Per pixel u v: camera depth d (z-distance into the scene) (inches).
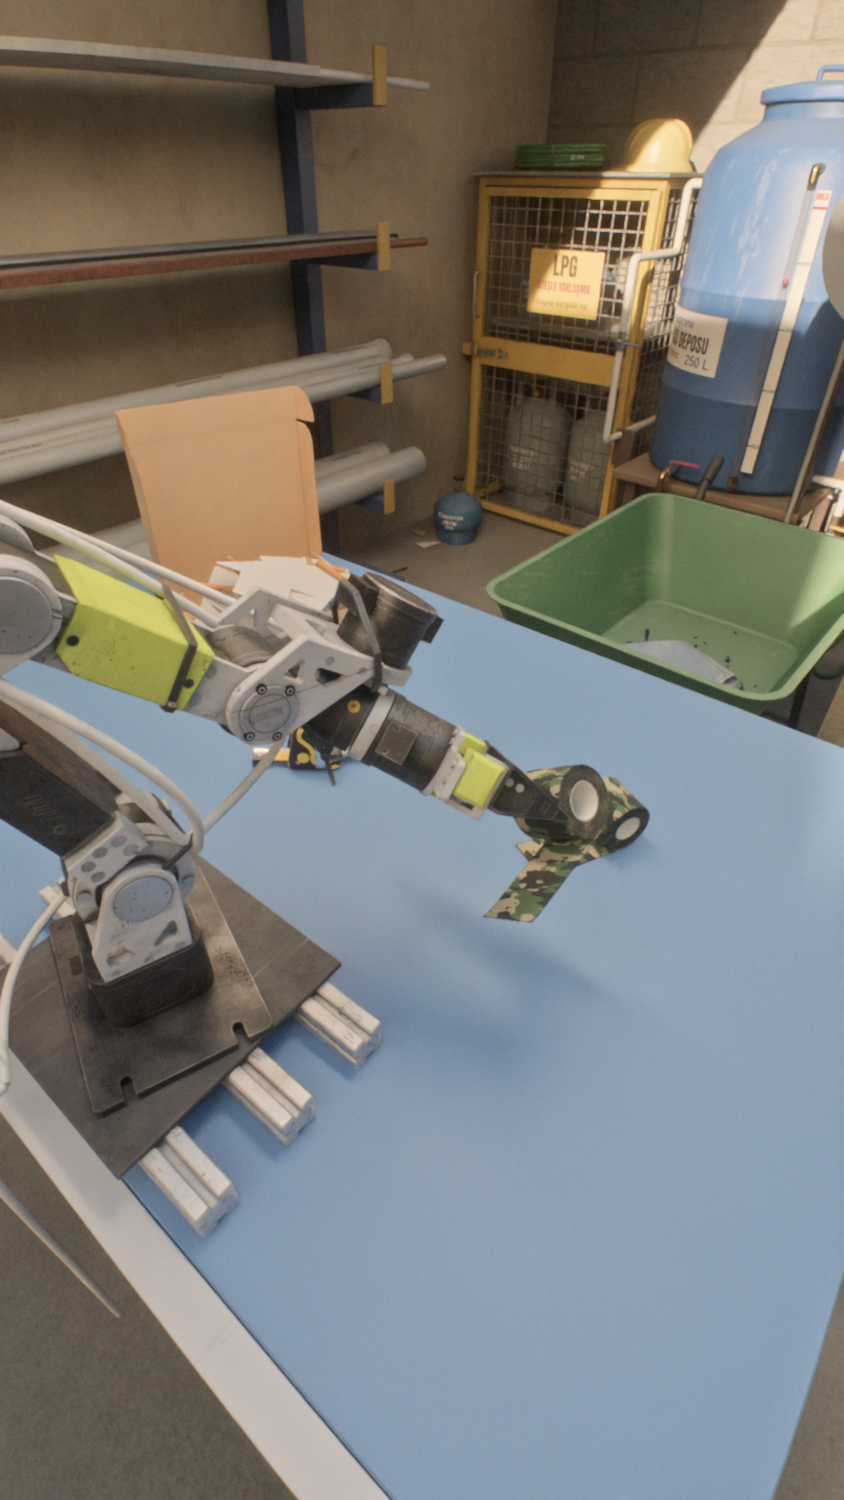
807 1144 19.67
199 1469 35.04
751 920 25.57
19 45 49.93
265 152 81.33
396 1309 16.79
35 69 62.84
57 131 66.02
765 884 26.86
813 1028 22.35
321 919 25.57
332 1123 20.09
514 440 125.94
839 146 72.16
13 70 61.71
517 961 24.25
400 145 94.26
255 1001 21.07
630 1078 21.12
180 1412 36.72
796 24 88.53
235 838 28.62
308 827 29.12
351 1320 16.62
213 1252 17.66
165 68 61.36
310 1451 14.97
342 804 30.17
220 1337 16.46
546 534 124.96
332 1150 19.54
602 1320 16.64
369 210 94.83
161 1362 38.29
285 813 29.74
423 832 28.93
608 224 113.89
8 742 14.42
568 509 128.49
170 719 34.73
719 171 79.89
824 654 94.68
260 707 16.69
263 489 41.62
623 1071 21.28
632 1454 14.86
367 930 25.22
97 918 17.96
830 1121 20.15
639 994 23.28
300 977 22.11
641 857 27.91
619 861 27.75
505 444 128.80
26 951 20.93
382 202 95.83
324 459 98.53
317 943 24.78
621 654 50.48
